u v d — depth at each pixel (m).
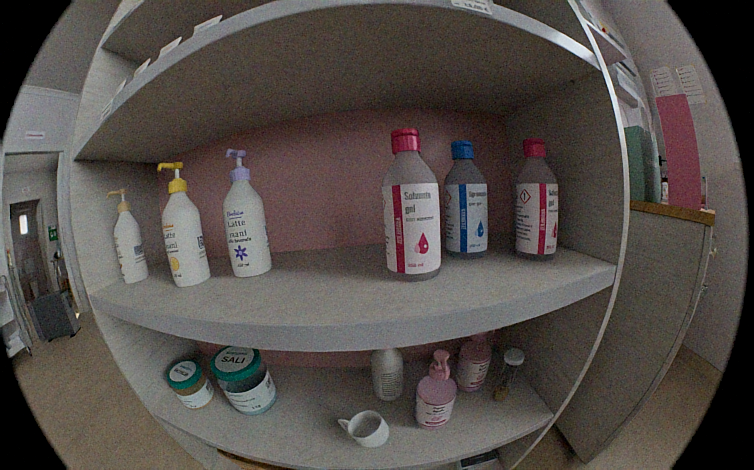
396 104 0.347
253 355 0.341
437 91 0.289
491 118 0.366
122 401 0.372
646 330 0.162
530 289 0.161
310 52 0.173
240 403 0.286
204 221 0.397
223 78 0.174
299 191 0.391
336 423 0.304
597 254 0.188
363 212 0.400
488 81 0.235
